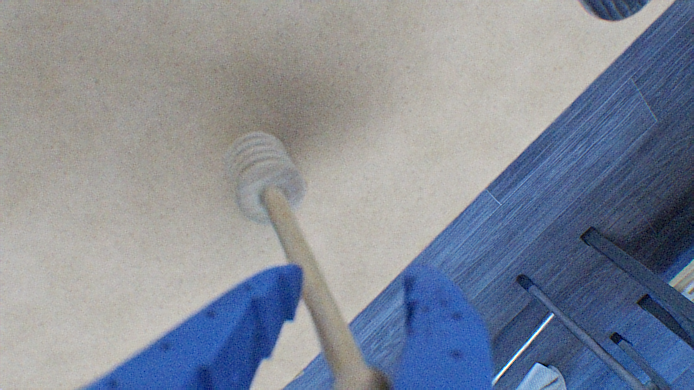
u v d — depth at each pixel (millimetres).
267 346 108
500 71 203
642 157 1328
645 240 1466
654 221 1444
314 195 202
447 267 1289
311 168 196
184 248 195
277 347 228
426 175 213
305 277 128
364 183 206
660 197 1410
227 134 181
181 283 201
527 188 1259
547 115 218
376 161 203
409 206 217
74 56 157
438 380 79
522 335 1481
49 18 151
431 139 207
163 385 81
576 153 1258
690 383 1863
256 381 232
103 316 197
